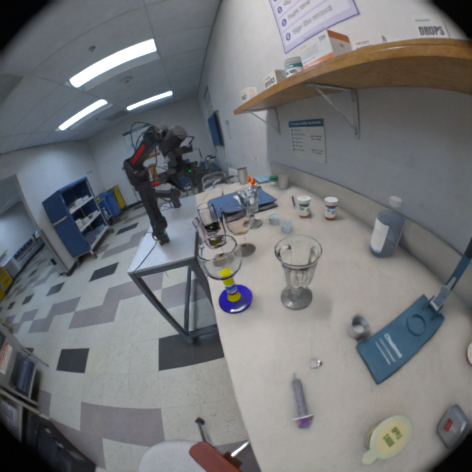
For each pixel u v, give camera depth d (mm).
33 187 1595
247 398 222
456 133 136
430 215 293
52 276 2473
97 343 1182
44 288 2129
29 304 1723
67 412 467
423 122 214
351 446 97
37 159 1635
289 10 311
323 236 551
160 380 921
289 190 941
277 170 1167
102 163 4045
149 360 1063
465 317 148
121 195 4634
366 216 541
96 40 512
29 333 1133
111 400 722
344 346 259
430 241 296
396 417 88
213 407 750
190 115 4203
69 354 1019
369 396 161
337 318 313
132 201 4954
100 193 4021
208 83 2242
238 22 651
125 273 2098
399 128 296
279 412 190
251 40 685
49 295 1912
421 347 179
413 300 269
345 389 191
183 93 3377
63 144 2423
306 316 340
